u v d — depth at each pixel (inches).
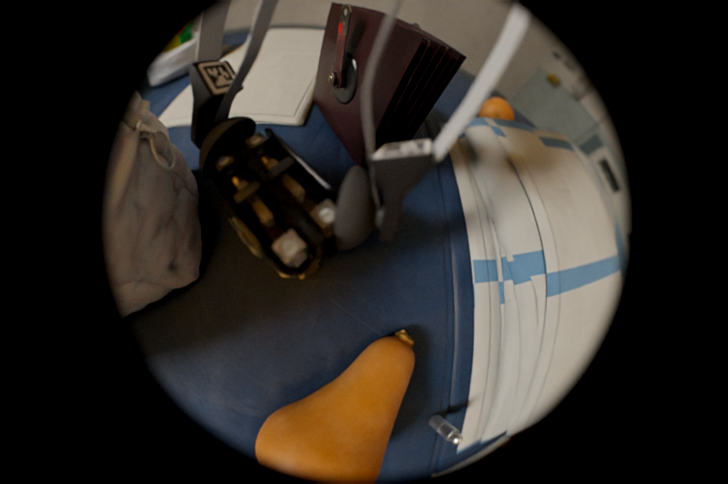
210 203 4.28
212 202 4.31
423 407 3.50
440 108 9.57
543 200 5.13
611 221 11.36
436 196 6.50
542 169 5.72
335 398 2.36
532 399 2.72
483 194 6.76
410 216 5.82
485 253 6.03
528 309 4.15
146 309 2.41
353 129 5.21
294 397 3.01
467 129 7.90
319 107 6.55
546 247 4.44
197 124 2.05
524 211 5.35
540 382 2.90
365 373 2.85
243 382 2.79
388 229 2.79
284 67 7.52
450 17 28.39
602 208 4.29
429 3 25.56
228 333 3.22
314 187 3.19
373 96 3.87
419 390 3.74
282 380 3.14
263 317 3.68
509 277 5.01
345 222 2.59
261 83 6.57
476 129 7.59
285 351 3.49
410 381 3.83
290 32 10.73
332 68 4.52
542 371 3.04
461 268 5.60
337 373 3.57
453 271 5.62
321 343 3.81
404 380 2.79
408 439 2.90
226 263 3.88
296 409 2.12
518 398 2.99
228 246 4.05
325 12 29.86
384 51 2.90
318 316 4.06
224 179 2.74
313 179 2.98
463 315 4.97
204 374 2.47
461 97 11.84
